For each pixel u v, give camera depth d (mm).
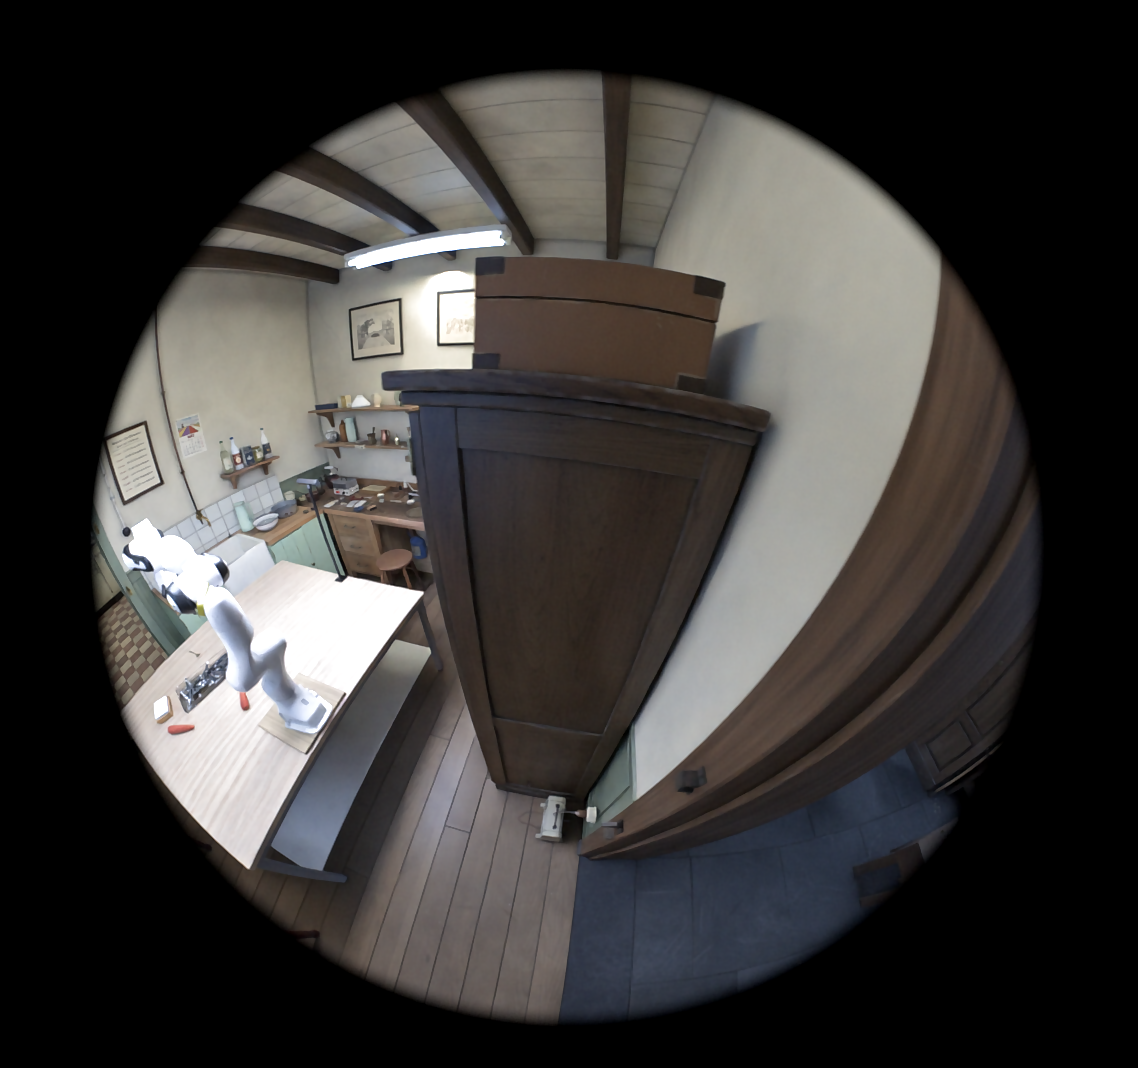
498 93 322
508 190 948
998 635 118
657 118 411
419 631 2225
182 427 1060
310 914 519
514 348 396
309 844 719
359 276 1668
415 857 947
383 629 1303
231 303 1073
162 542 439
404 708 1649
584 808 1280
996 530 81
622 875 987
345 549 2393
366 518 2146
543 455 384
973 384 69
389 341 1970
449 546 486
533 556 486
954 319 68
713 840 585
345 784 1018
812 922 583
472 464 412
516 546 479
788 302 265
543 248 1553
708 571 477
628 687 640
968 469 83
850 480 195
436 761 1405
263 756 657
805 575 245
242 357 1373
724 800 322
